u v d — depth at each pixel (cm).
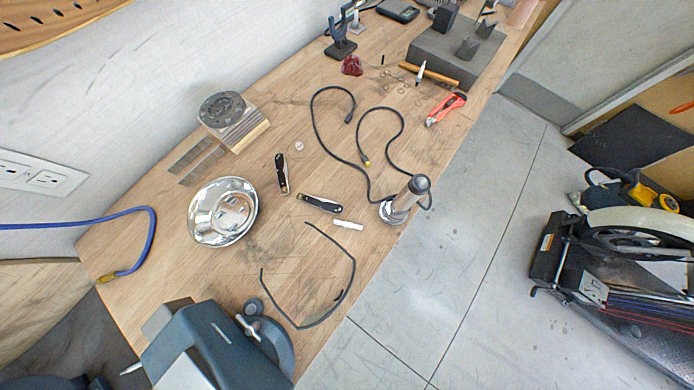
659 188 129.4
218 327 22.7
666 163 116.3
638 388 89.6
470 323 104.1
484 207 129.2
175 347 18.9
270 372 22.2
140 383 31.1
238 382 18.2
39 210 24.9
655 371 92.4
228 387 17.1
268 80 46.0
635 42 91.0
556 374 93.6
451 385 93.2
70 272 31.6
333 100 43.7
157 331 20.2
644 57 92.6
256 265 30.8
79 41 20.0
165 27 26.2
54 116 21.6
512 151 146.4
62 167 24.6
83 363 31.6
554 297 108.7
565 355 97.0
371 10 58.7
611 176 138.2
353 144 39.4
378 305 107.3
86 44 20.6
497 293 109.8
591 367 94.1
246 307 27.0
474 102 44.5
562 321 103.7
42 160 22.5
